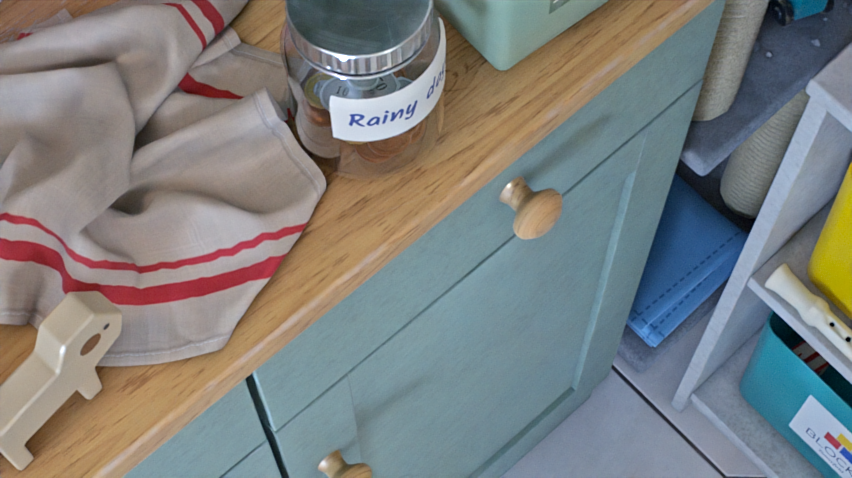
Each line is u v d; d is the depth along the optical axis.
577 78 0.785
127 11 0.757
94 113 0.735
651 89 0.938
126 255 0.717
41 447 0.681
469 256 0.909
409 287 0.868
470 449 1.365
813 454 1.483
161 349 0.705
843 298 1.225
